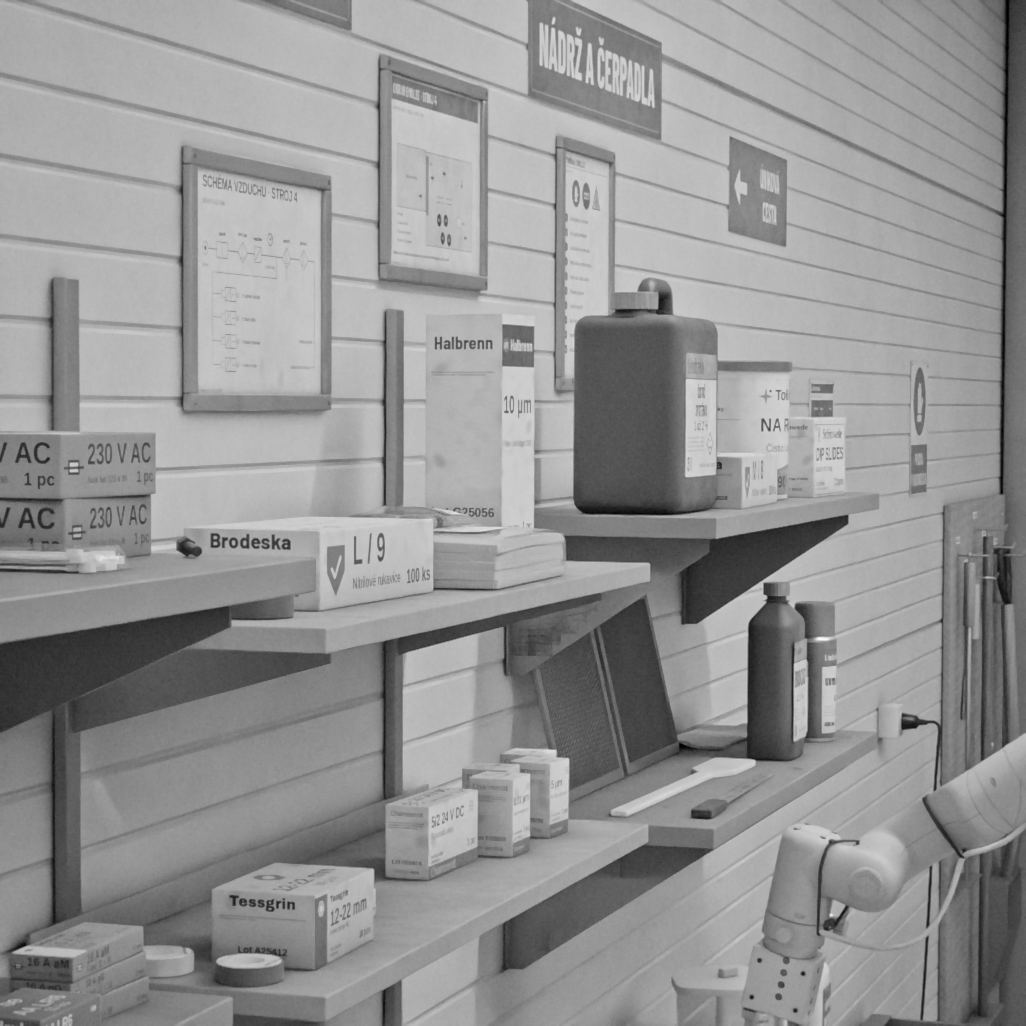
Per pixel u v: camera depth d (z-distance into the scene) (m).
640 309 3.112
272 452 2.548
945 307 6.120
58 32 2.136
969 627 6.213
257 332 2.500
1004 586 6.710
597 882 3.191
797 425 3.706
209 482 2.417
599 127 3.536
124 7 2.243
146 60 2.283
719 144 4.138
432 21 2.937
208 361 2.400
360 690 2.771
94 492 1.805
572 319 3.425
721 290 4.166
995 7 6.746
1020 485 6.931
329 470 2.682
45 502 1.775
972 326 6.491
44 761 2.135
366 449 2.775
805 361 4.742
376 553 2.251
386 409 2.820
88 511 1.801
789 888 3.090
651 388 3.090
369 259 2.774
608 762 3.423
